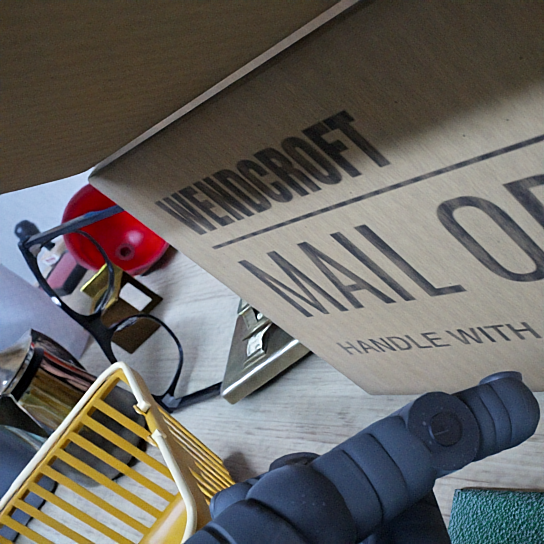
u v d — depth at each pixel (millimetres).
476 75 160
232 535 129
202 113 212
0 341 668
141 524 394
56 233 416
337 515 136
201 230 272
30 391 450
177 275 646
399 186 203
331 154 203
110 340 468
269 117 200
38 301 706
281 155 213
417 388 314
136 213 283
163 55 150
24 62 123
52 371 463
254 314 413
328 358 326
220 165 230
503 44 150
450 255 221
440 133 179
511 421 161
